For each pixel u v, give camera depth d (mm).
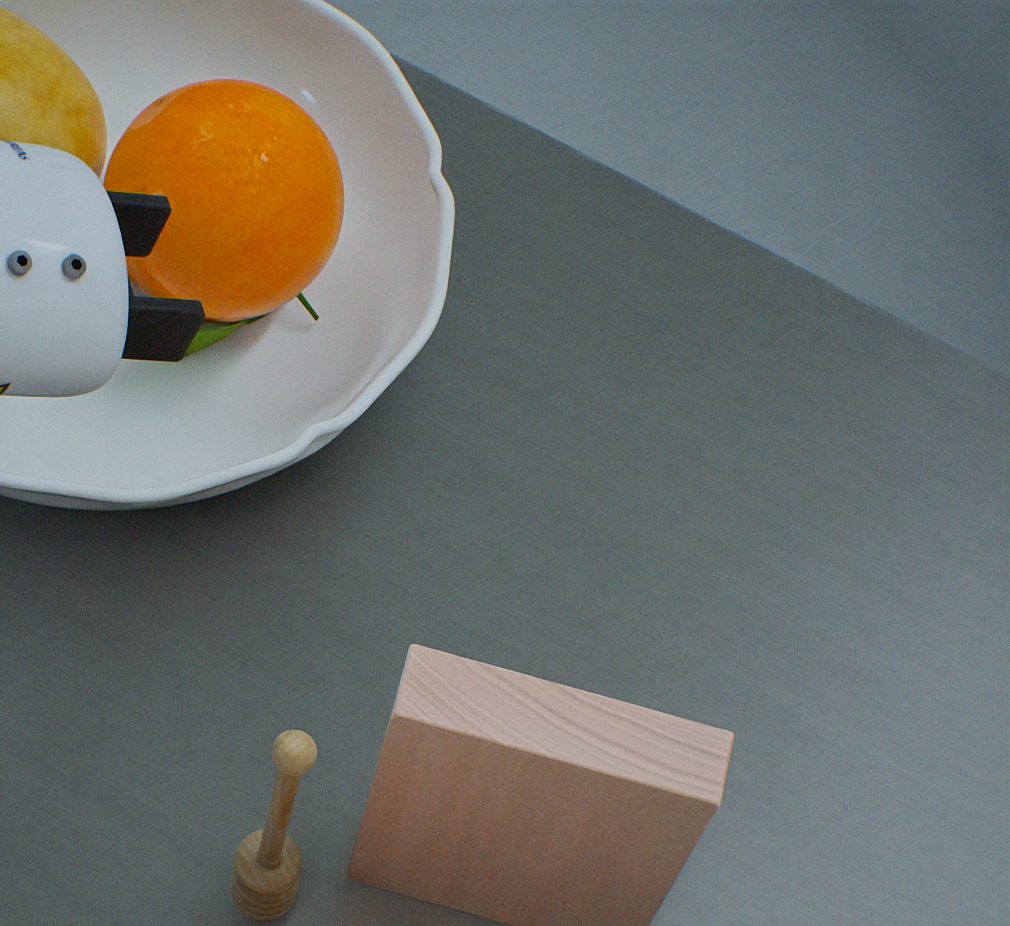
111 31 905
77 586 826
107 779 796
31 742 800
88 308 644
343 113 889
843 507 863
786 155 2107
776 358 889
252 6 893
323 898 784
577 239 905
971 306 2053
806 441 874
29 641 816
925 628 845
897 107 2140
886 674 836
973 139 2131
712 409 877
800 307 900
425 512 849
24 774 795
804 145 2114
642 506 857
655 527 854
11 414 841
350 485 852
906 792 817
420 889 779
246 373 856
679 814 688
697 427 873
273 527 842
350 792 801
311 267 826
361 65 879
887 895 800
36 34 847
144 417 845
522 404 872
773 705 827
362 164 884
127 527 837
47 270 639
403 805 730
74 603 823
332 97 891
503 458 861
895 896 800
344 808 798
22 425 839
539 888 755
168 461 834
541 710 685
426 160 860
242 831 792
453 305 888
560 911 765
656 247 906
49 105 834
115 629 820
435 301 828
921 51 2170
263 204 803
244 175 801
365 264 872
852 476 869
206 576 832
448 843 744
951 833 811
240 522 842
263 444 834
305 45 891
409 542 843
